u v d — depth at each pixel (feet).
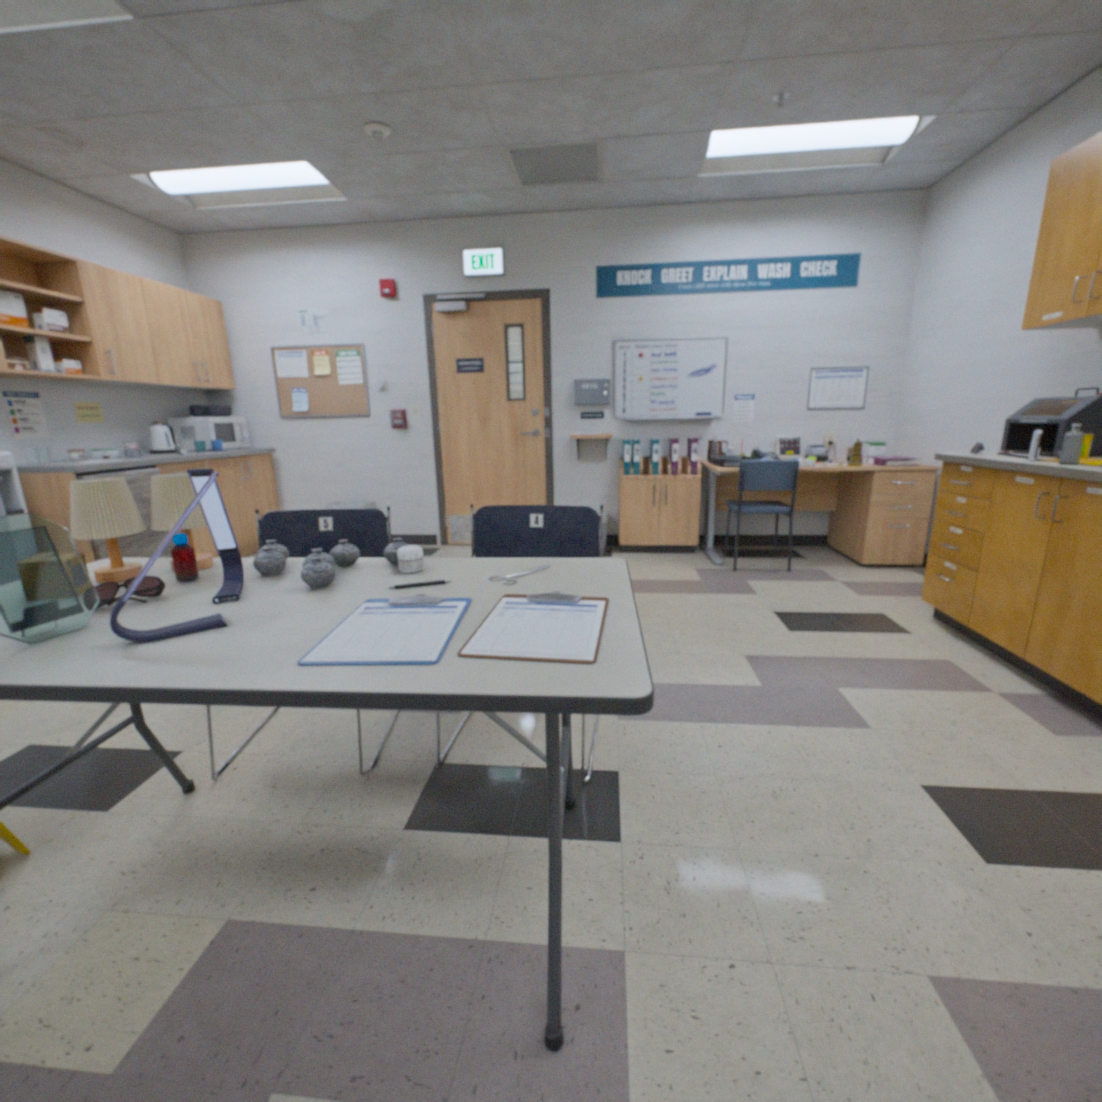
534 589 3.958
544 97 8.882
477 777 5.656
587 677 2.602
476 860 4.591
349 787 5.543
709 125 9.848
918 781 5.453
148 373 12.630
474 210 13.616
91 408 12.334
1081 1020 3.298
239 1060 3.183
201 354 14.273
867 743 6.095
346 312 14.905
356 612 3.515
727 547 15.212
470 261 14.129
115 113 9.078
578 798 5.313
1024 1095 2.944
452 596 3.840
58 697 2.647
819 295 13.640
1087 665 6.355
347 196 12.582
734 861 4.525
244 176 11.711
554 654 2.828
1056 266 7.868
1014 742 6.056
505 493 15.668
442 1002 3.477
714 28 7.375
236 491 14.422
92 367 11.432
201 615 3.563
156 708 7.177
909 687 7.308
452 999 3.493
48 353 10.632
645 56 7.919
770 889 4.251
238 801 5.372
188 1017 3.420
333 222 14.222
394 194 12.551
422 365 15.049
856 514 13.224
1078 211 7.503
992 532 7.932
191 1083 3.077
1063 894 4.153
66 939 3.959
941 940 3.814
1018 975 3.567
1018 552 7.429
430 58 7.864
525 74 8.274
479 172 11.526
